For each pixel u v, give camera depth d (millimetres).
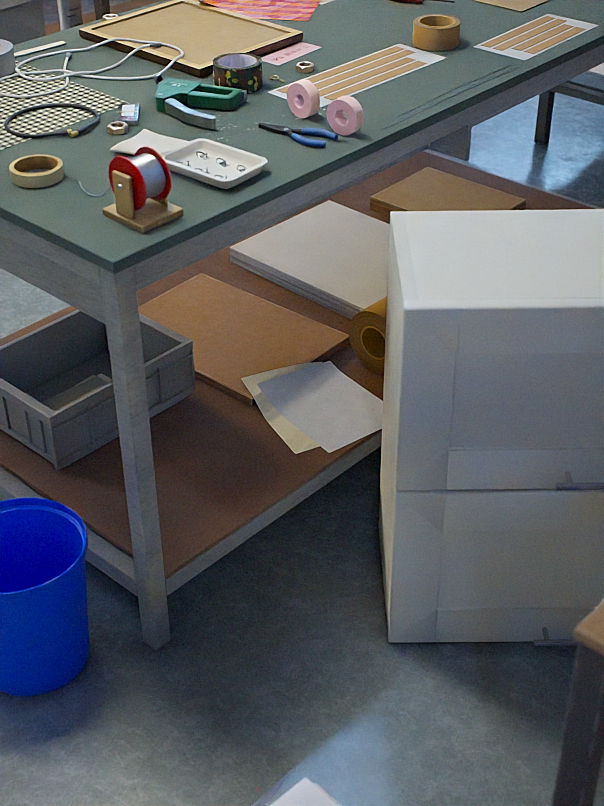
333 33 2750
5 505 2290
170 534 2384
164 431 2666
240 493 2487
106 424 2601
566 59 2640
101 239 1925
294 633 2394
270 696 2262
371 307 2801
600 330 1960
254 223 2082
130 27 2748
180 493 2488
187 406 2744
